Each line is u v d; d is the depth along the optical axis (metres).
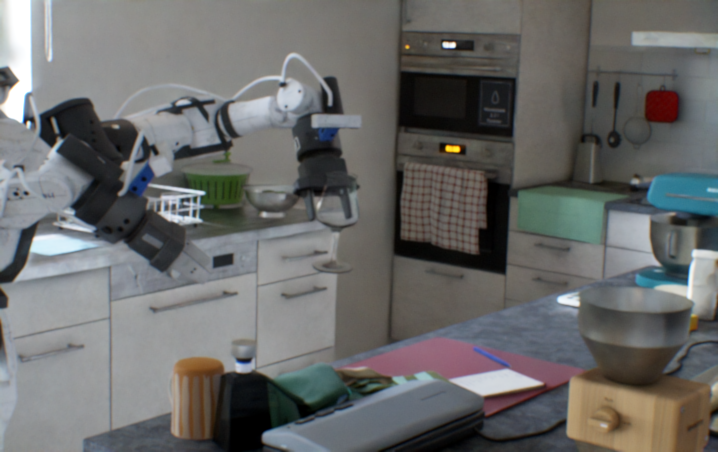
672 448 1.382
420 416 1.817
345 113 4.986
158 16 4.133
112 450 1.818
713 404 2.052
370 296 5.288
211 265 3.683
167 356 3.590
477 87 4.955
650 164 5.137
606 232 4.655
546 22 4.955
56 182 1.630
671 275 3.066
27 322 3.178
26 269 3.114
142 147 2.260
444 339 2.499
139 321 3.485
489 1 4.870
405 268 5.309
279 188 4.155
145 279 3.481
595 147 5.140
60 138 2.154
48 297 3.220
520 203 4.854
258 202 3.990
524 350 2.445
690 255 2.981
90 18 3.911
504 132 4.895
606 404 1.430
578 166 5.190
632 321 1.383
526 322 2.679
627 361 1.406
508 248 4.947
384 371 2.255
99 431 3.422
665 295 1.490
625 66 5.160
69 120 2.171
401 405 1.850
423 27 5.097
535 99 4.969
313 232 4.038
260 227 3.827
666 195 3.039
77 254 3.309
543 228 4.789
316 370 1.965
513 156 4.898
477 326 2.631
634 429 1.410
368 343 5.323
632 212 4.545
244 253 3.790
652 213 4.492
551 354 2.420
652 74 5.035
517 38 4.805
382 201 5.264
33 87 3.776
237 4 4.419
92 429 3.401
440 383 1.963
